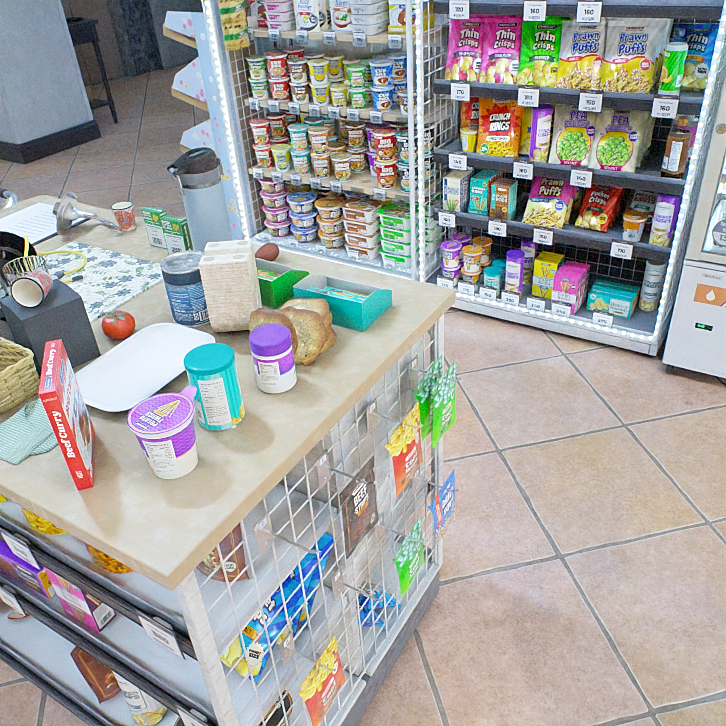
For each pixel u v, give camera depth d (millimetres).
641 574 1847
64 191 4617
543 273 2871
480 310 2952
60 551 1150
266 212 3426
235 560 1079
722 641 1676
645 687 1593
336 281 1346
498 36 2524
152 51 7678
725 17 1977
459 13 2445
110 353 1184
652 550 1910
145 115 6147
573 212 2852
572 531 1980
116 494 928
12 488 950
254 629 1224
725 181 2153
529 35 2478
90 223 1729
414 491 1469
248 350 1203
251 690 1212
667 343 2483
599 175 2475
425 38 2661
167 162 5007
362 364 1147
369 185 3053
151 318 1316
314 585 1288
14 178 4899
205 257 1173
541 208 2708
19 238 1473
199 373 963
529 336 2834
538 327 2841
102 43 7247
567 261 2831
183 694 1191
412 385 1315
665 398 2451
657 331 2571
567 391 2517
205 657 948
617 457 2219
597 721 1536
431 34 2692
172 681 1235
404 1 2645
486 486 2146
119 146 5405
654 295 2745
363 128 3099
